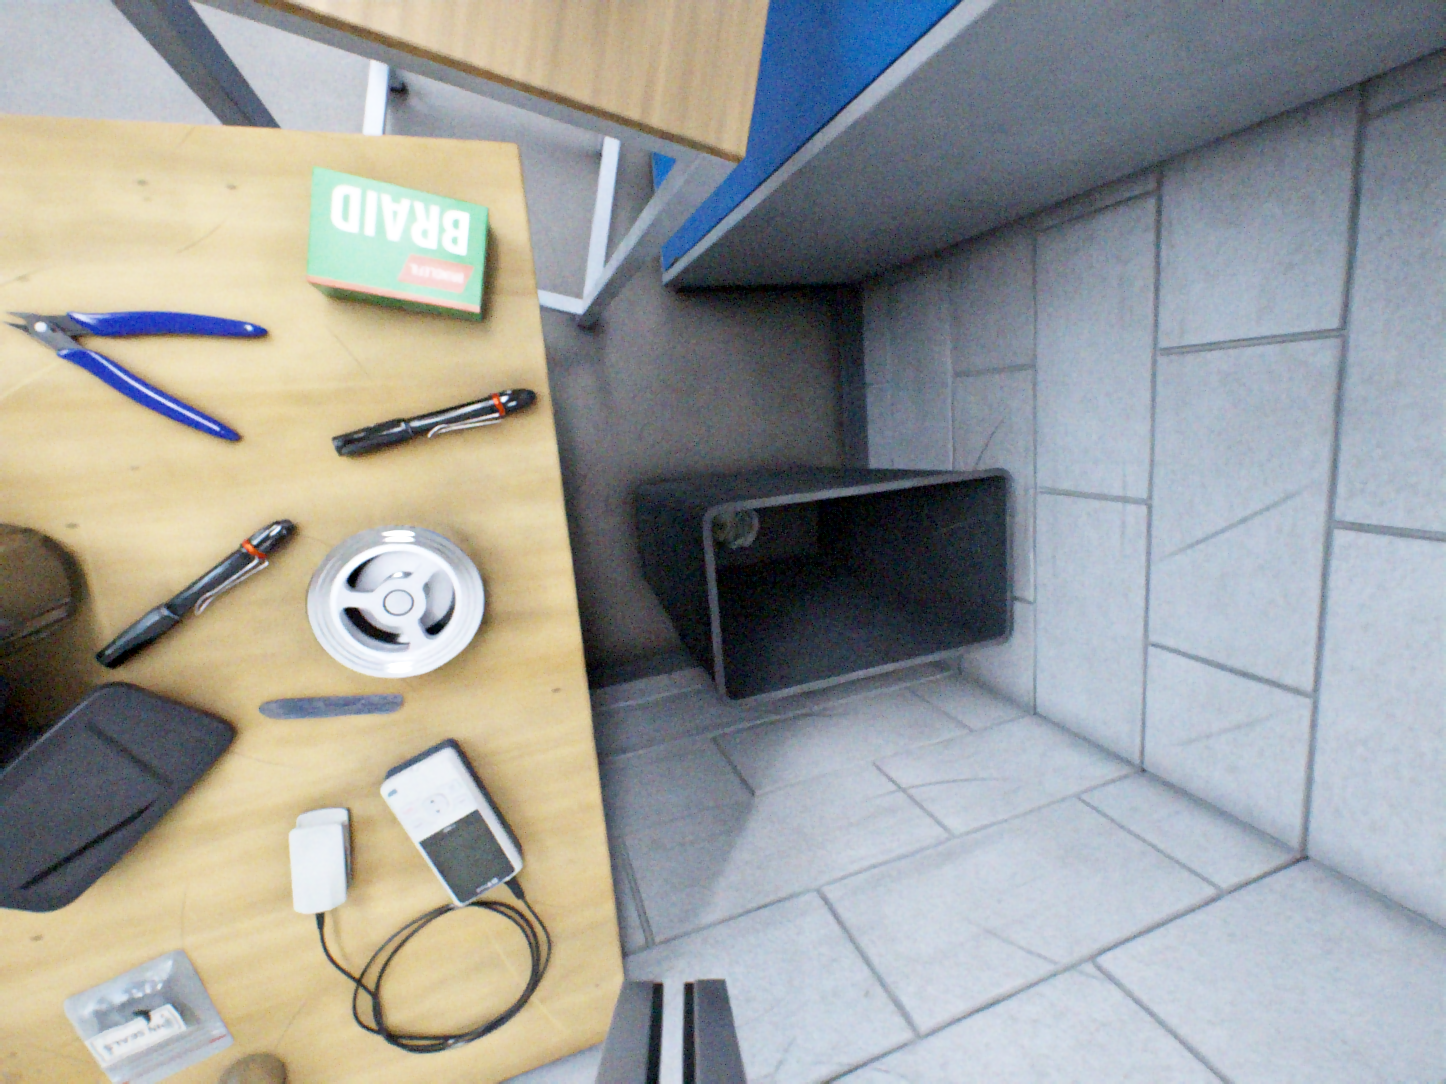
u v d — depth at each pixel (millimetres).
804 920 710
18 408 385
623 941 701
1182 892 707
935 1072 541
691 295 1416
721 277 1263
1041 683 1092
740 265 1169
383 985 505
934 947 662
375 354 445
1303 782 735
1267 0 453
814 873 779
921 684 1261
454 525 477
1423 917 652
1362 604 660
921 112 590
